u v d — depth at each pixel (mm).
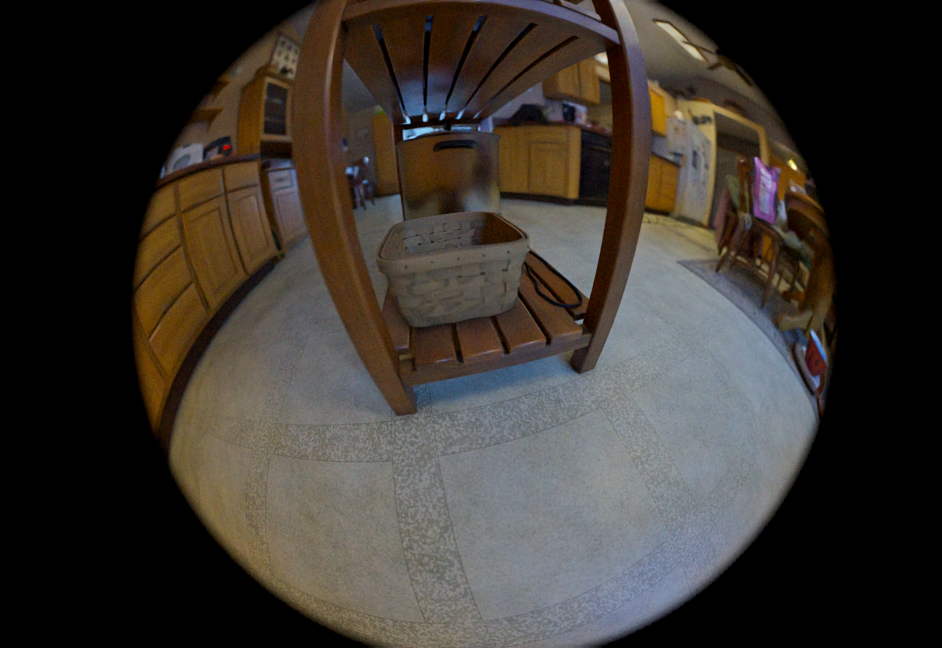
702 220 2371
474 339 334
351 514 194
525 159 1951
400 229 454
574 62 196
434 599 95
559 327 348
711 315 540
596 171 1859
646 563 91
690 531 98
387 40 113
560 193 1966
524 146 1868
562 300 413
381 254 290
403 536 182
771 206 283
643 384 377
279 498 164
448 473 276
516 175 2106
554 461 283
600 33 74
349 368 445
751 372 299
